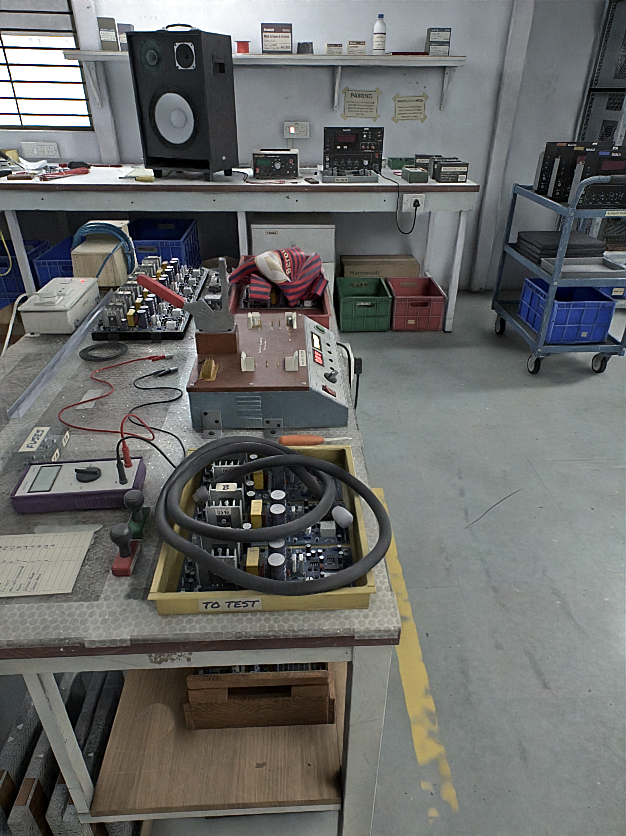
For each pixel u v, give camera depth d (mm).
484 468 2172
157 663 646
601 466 2191
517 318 3105
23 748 1093
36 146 3451
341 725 920
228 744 893
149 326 1319
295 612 638
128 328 1307
